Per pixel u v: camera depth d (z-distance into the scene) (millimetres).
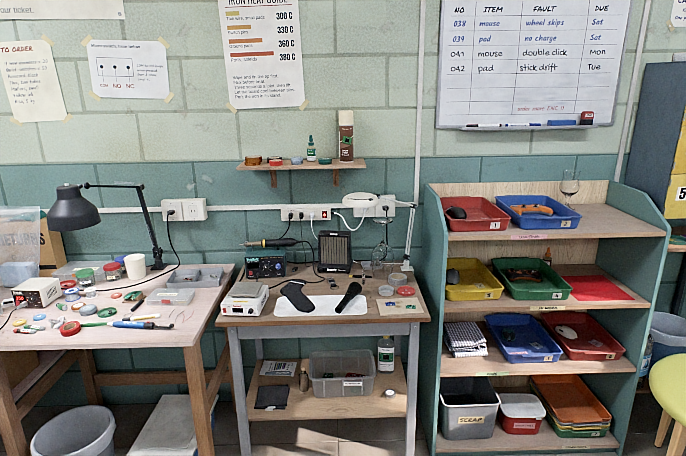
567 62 1729
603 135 1830
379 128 1803
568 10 1672
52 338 1396
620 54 1724
